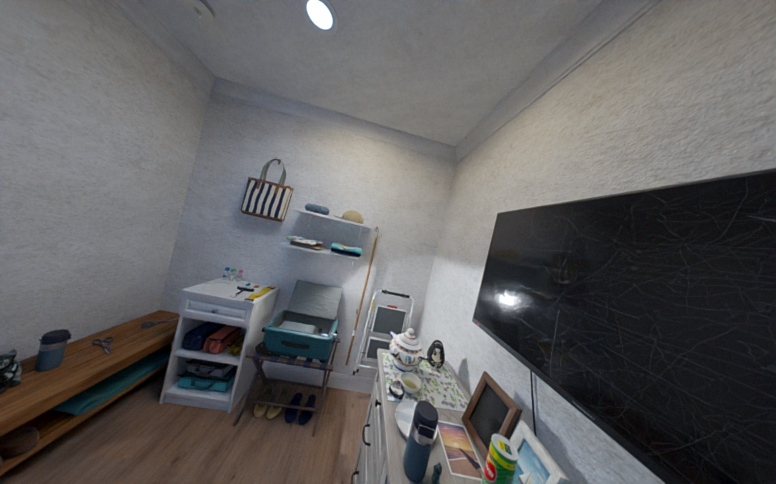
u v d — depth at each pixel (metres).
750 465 0.265
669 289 0.368
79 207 1.080
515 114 1.131
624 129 0.588
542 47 0.848
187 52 1.365
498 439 0.557
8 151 0.840
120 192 1.237
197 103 1.581
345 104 1.556
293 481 1.107
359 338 1.836
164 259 1.614
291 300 1.675
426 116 1.471
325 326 1.703
